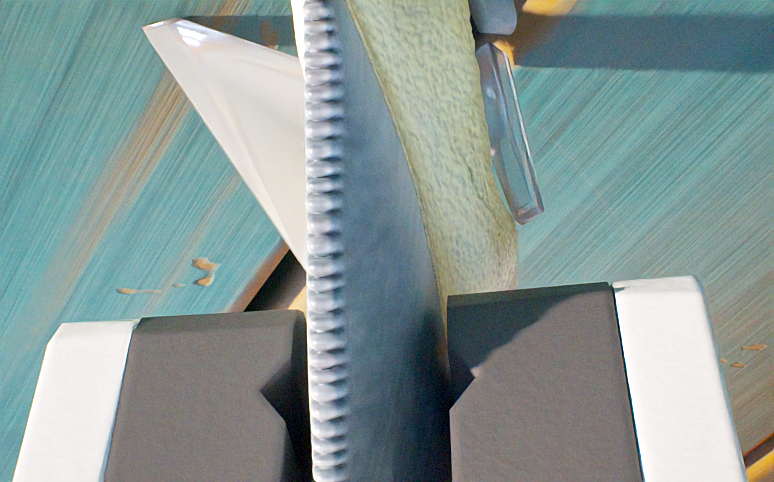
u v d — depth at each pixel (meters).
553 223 0.144
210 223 0.130
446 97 0.084
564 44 0.120
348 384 0.071
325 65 0.072
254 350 0.077
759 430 0.206
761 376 0.190
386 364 0.075
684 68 0.127
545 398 0.072
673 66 0.126
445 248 0.086
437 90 0.083
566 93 0.126
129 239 0.129
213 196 0.127
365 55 0.075
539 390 0.072
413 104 0.081
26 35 0.105
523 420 0.071
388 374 0.075
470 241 0.089
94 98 0.112
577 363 0.073
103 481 0.071
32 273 0.130
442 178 0.085
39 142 0.115
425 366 0.080
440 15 0.082
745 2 0.121
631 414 0.072
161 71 0.111
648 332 0.074
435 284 0.082
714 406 0.070
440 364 0.083
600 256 0.152
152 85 0.112
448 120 0.085
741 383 0.190
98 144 0.117
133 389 0.076
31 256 0.128
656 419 0.070
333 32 0.072
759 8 0.122
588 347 0.074
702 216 0.150
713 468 0.067
